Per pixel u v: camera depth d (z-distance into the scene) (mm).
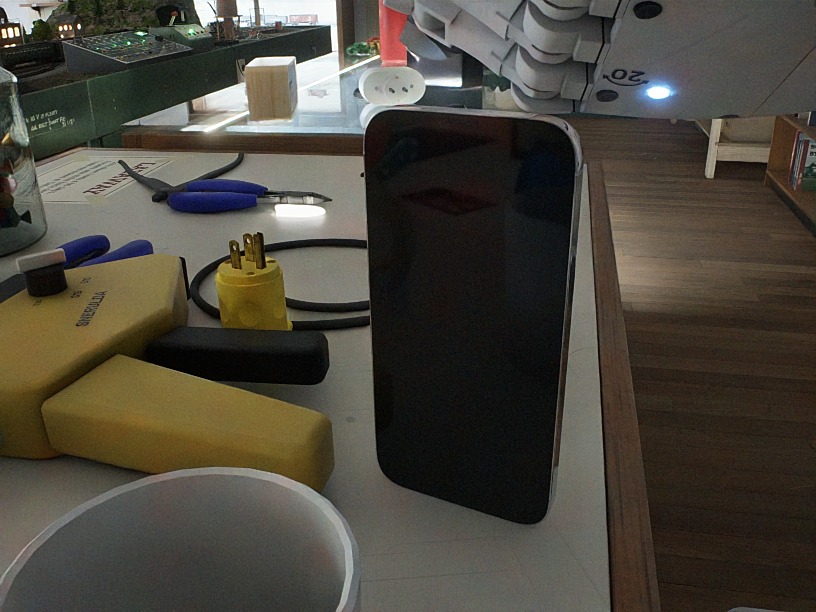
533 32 177
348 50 1767
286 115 954
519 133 233
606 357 421
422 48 1215
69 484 323
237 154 925
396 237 270
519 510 291
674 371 2251
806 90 182
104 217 691
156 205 724
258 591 196
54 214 705
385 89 1034
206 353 375
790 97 186
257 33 4673
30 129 2361
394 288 279
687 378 2210
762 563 1507
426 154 251
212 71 3572
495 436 283
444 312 272
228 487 184
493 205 247
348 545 158
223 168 832
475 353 273
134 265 453
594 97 197
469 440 290
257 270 414
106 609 180
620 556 277
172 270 445
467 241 257
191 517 187
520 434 277
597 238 609
